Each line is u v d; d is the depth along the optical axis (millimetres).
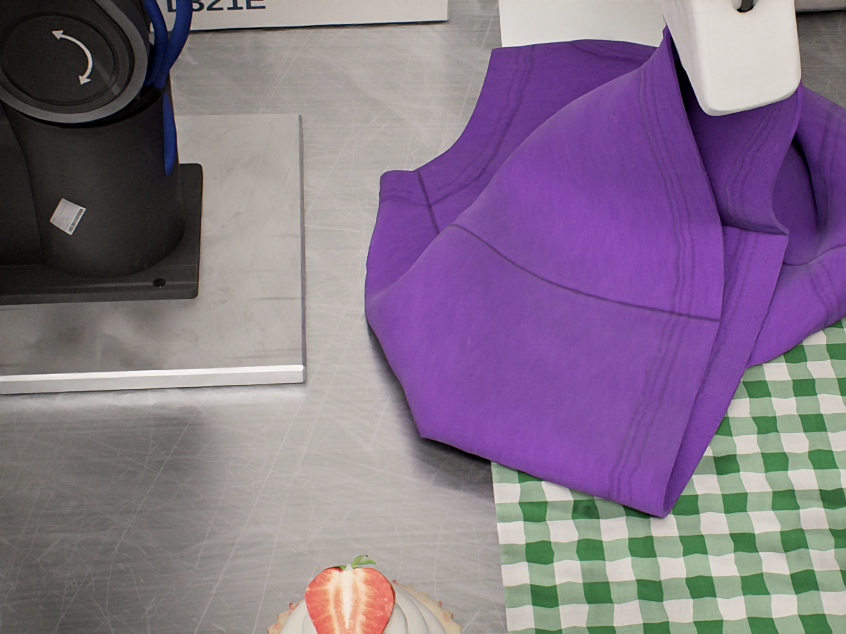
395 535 686
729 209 768
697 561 686
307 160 836
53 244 740
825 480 720
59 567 663
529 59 883
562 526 693
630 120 759
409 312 734
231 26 900
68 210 723
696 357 750
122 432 711
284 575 669
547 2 939
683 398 731
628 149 767
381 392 737
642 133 758
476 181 826
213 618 653
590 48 889
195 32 898
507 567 677
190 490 694
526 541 687
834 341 776
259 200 798
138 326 738
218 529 681
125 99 677
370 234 803
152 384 725
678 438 712
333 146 844
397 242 789
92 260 742
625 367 738
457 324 731
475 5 932
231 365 727
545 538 688
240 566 670
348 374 743
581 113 783
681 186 765
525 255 780
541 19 928
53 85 668
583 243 791
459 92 880
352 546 680
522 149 811
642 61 880
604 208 793
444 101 874
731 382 745
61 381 718
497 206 794
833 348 773
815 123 818
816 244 800
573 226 795
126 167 716
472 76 890
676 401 729
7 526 675
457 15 925
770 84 634
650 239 784
